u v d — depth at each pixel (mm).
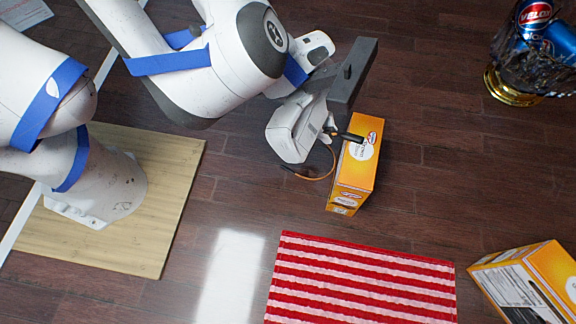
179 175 717
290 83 455
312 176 732
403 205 701
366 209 698
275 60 348
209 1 365
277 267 642
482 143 767
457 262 649
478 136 776
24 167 455
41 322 605
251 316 608
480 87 839
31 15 2022
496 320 604
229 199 709
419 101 821
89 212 607
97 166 546
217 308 614
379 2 980
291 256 651
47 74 364
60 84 370
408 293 621
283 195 712
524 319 552
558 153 755
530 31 685
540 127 786
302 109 482
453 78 853
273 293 621
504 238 670
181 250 661
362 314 605
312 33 483
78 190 548
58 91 370
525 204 702
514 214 692
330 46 445
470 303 616
